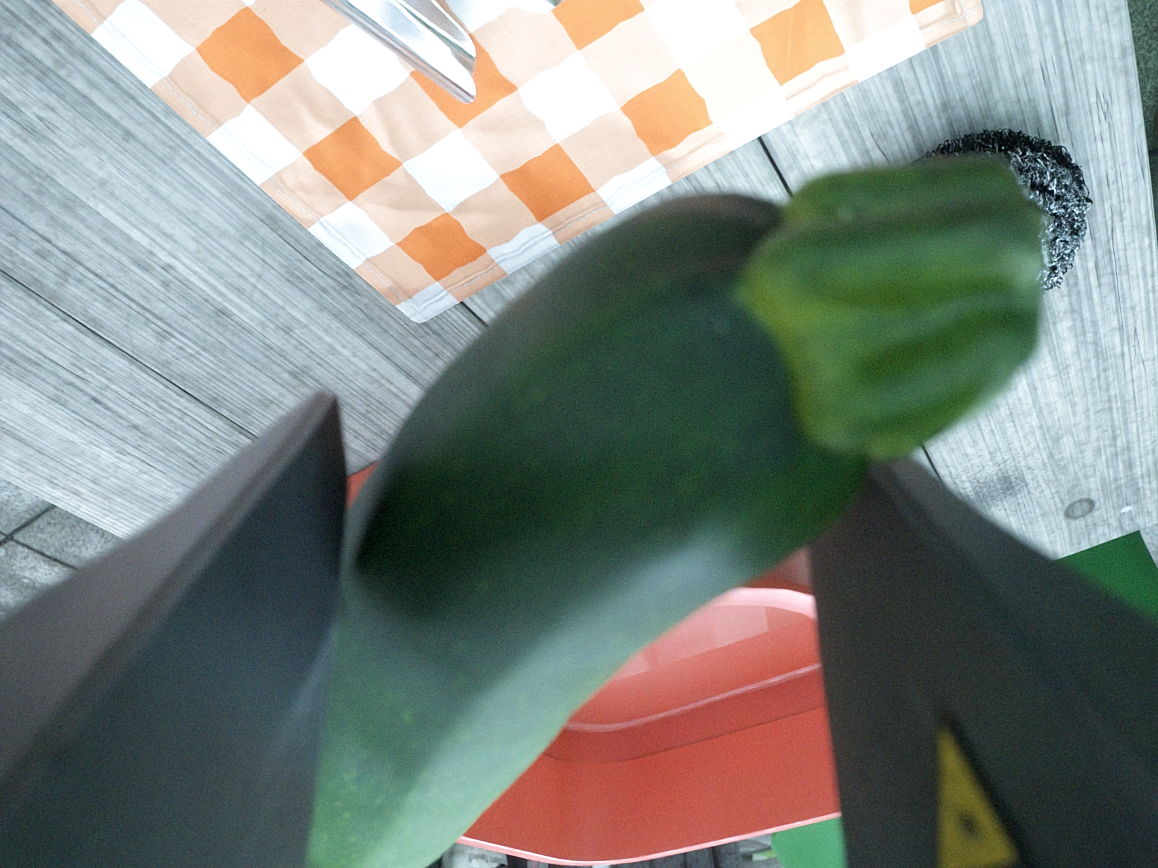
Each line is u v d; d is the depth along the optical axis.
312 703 0.082
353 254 0.319
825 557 0.086
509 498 0.068
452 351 0.366
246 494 0.069
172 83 0.256
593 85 0.272
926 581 0.063
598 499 0.063
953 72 0.275
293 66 0.257
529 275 0.336
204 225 0.302
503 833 0.528
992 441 0.452
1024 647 0.051
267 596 0.071
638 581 0.067
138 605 0.054
